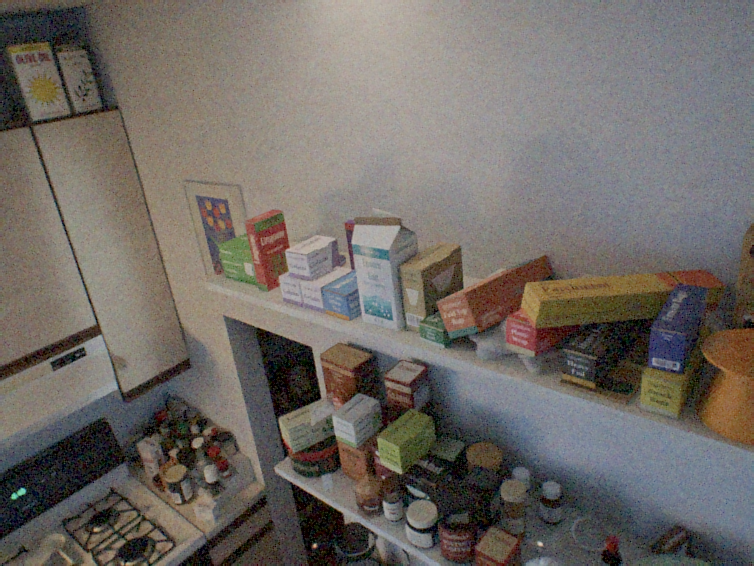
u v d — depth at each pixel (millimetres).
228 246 1395
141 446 2441
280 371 3091
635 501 1207
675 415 769
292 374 2993
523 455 1368
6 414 1849
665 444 1113
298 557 2618
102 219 2029
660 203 955
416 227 1324
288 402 2978
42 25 2083
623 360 891
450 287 1092
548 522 1284
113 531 2241
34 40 1861
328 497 1449
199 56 1615
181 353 2361
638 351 908
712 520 1107
